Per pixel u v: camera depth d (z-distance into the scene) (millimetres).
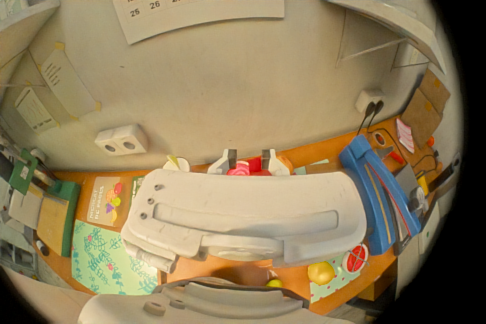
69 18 145
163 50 249
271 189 102
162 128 407
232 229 83
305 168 440
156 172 136
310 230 67
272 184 105
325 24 200
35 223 271
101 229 380
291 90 335
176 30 223
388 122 434
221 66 285
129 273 269
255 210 90
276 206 88
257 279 242
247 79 311
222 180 118
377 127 446
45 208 362
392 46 169
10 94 181
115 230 383
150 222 90
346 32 197
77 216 412
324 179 94
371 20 147
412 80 228
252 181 112
